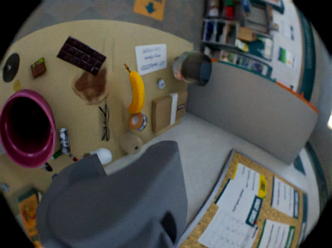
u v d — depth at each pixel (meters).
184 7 1.120
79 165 0.074
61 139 0.181
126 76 0.320
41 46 0.076
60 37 0.106
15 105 0.055
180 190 0.069
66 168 0.063
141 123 0.374
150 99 0.453
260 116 0.553
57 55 0.126
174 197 0.057
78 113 0.246
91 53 0.195
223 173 0.415
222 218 0.253
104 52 0.225
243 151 0.578
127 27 0.226
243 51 1.658
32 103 0.114
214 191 0.344
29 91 0.066
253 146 0.627
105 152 0.328
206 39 1.855
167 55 0.404
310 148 0.611
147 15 0.879
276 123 0.481
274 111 0.472
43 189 0.170
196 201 0.332
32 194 0.108
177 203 0.061
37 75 0.098
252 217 0.229
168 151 0.074
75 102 0.226
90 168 0.088
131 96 0.373
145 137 0.537
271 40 1.060
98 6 0.445
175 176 0.061
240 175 0.407
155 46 0.337
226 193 0.336
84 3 0.314
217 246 0.168
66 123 0.223
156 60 0.375
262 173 0.407
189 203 0.325
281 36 0.812
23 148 0.080
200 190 0.371
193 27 1.547
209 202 0.307
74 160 0.264
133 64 0.316
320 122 0.563
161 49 0.363
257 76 0.479
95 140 0.325
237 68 0.546
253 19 1.056
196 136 0.667
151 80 0.409
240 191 0.337
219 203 0.303
